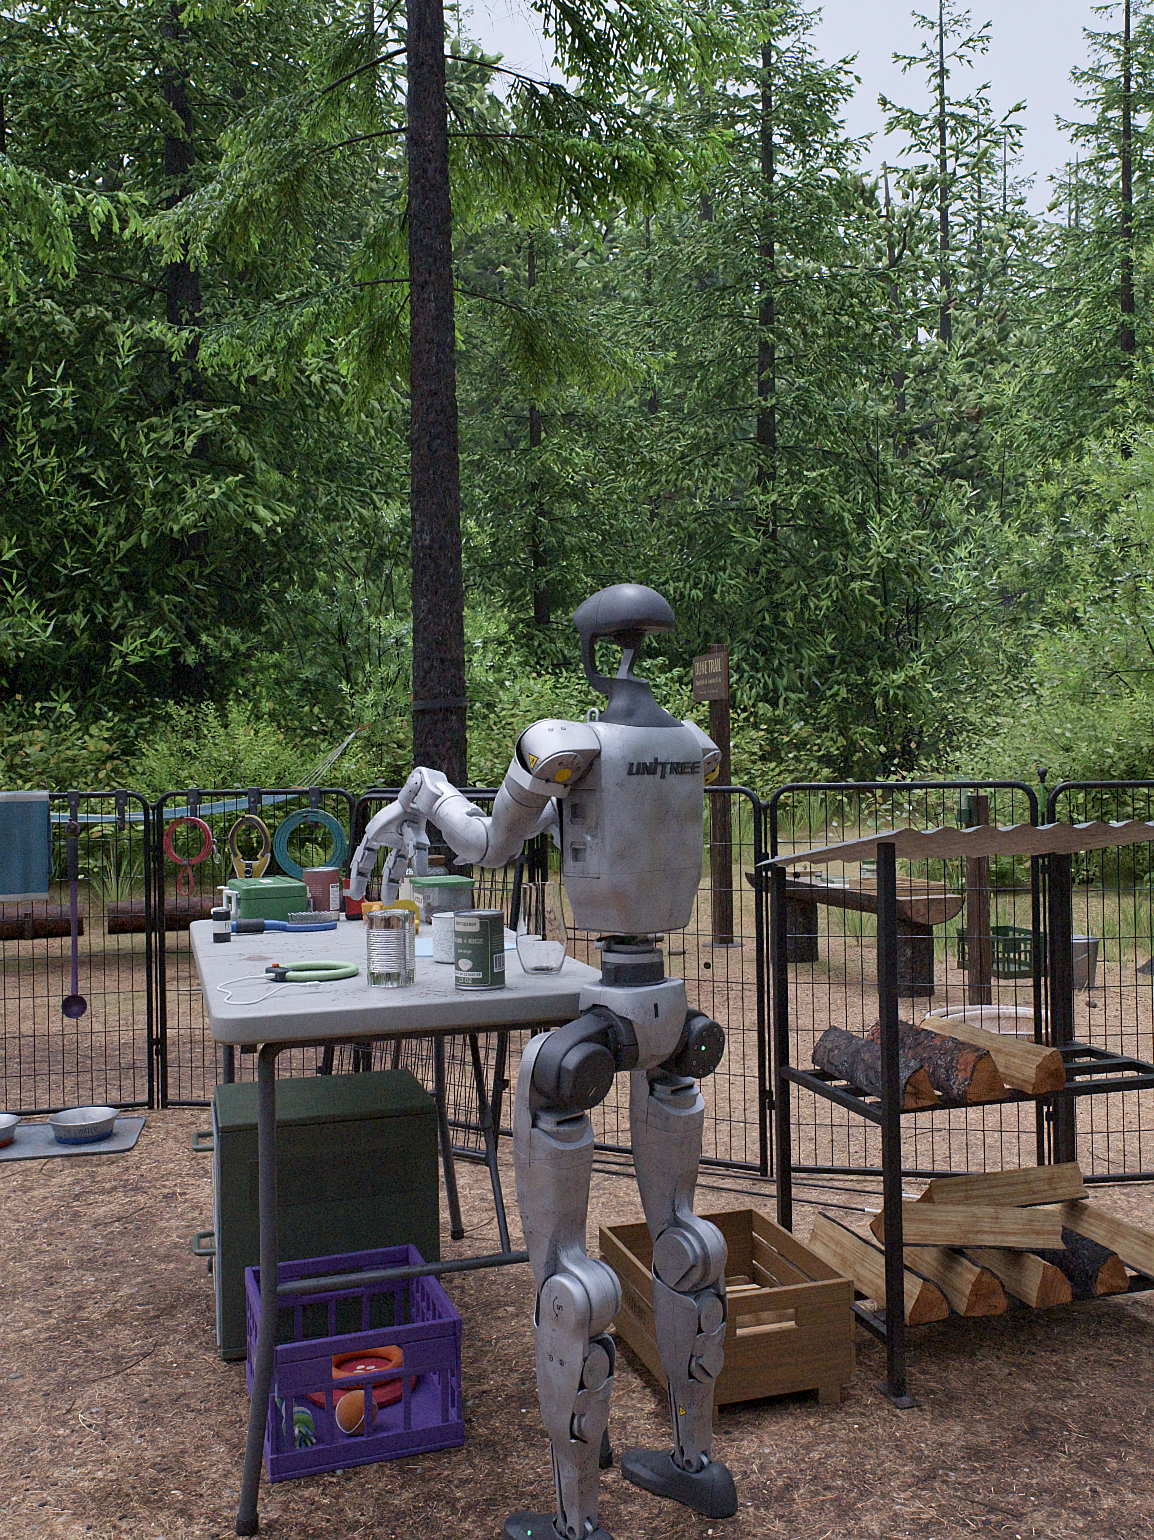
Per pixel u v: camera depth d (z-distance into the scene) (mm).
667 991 1896
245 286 13704
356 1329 2557
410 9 8383
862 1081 2491
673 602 15878
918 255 22549
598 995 1881
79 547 12589
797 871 6993
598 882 1837
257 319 8049
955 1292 2431
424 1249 2593
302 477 13094
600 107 8775
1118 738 8515
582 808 1869
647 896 1858
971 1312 2395
